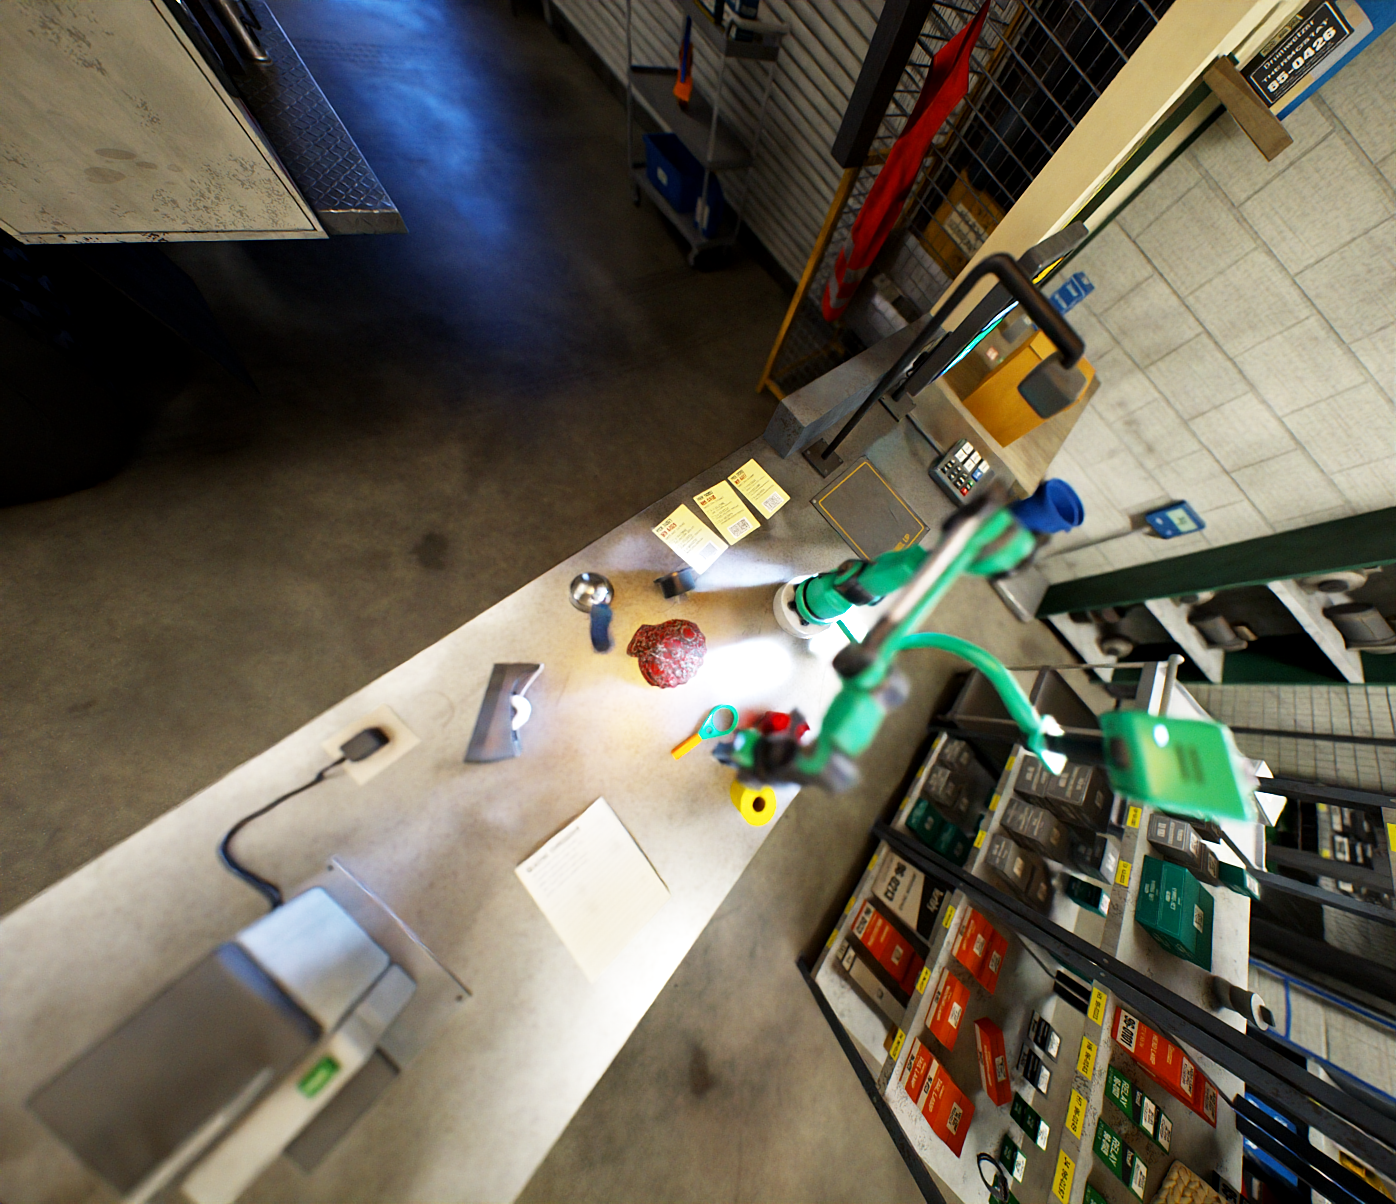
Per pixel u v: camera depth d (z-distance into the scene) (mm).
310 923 352
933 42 1424
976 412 1200
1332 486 1477
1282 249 1234
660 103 1753
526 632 523
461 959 409
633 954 464
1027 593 2368
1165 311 1483
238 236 824
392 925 395
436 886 418
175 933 347
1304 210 1169
